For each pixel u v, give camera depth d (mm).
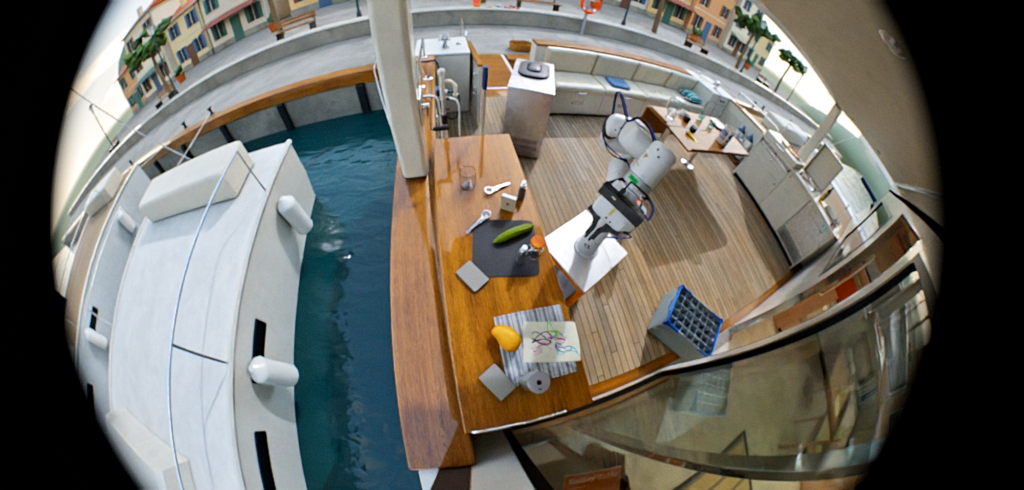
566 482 532
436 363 825
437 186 1211
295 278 2484
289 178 2482
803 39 486
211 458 540
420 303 948
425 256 1065
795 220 1988
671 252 2120
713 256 2128
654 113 2248
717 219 2437
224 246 1612
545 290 958
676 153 3080
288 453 1273
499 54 4442
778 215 2276
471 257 1015
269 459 971
